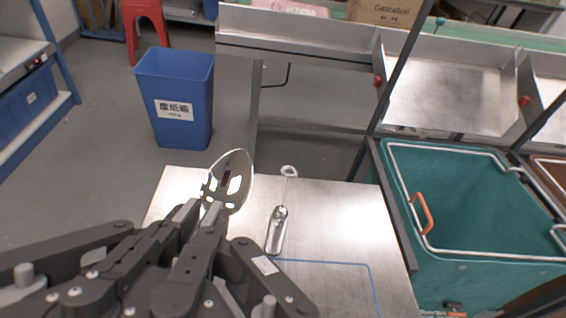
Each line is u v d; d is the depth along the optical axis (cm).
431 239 146.3
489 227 112.3
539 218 93.3
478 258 115.7
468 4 318.4
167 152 168.5
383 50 114.2
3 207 129.8
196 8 278.7
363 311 46.8
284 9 124.8
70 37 238.9
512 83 110.6
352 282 50.0
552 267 78.7
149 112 151.0
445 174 122.7
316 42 111.8
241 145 181.9
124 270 10.0
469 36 147.6
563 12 254.1
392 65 113.2
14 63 138.9
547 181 104.4
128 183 148.8
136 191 146.0
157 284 10.4
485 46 113.1
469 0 315.5
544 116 104.2
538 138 113.2
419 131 178.9
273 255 50.9
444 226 137.9
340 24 107.0
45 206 133.0
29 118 153.8
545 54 115.5
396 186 91.1
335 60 114.8
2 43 150.2
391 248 56.1
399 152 113.2
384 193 90.1
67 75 172.6
